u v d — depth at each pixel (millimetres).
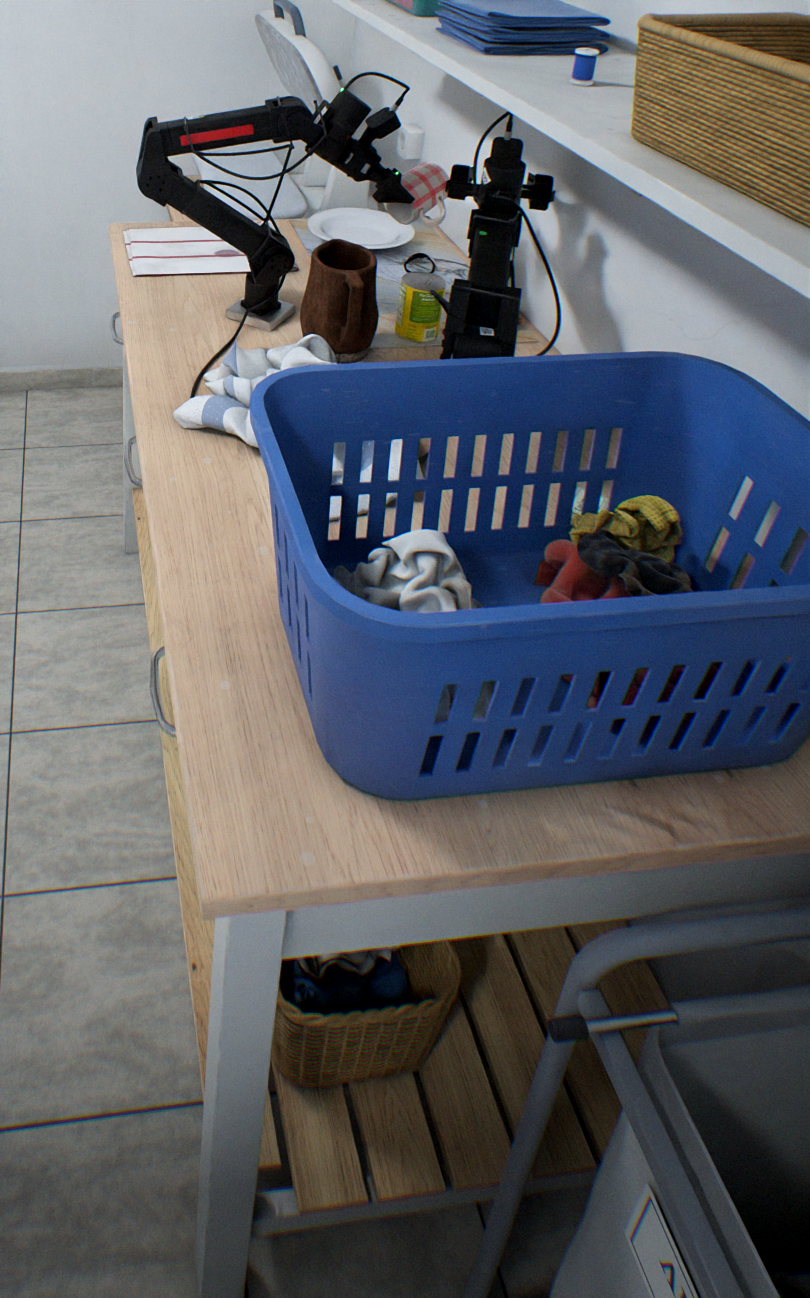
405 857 825
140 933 1600
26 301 2998
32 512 2572
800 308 1108
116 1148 1339
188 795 874
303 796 874
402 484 1120
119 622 2223
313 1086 1236
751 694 844
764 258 748
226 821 850
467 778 862
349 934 909
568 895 926
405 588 952
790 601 758
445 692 924
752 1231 977
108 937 1592
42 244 2924
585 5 1540
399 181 1597
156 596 2017
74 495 2642
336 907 888
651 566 1009
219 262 1937
